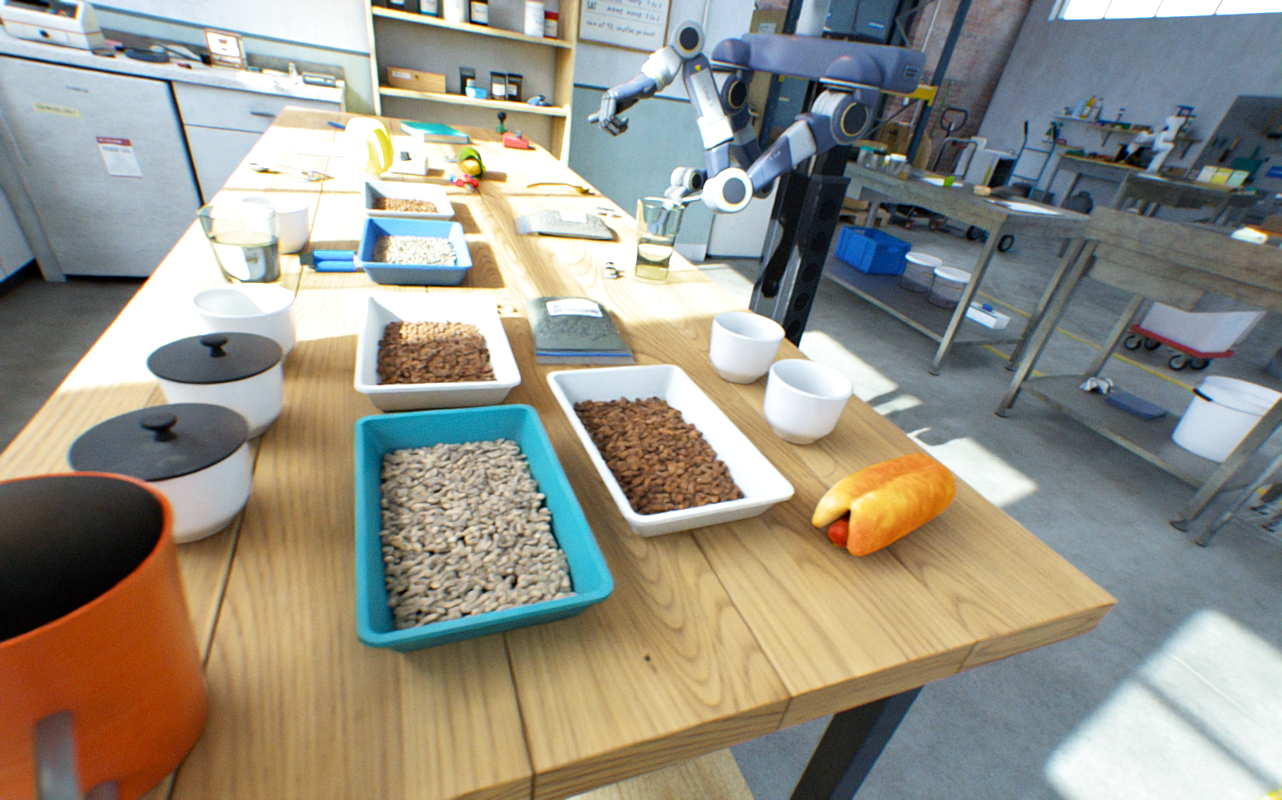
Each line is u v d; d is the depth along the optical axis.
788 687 0.372
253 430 0.487
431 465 0.481
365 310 0.662
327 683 0.331
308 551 0.407
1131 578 2.009
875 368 3.218
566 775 0.319
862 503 0.463
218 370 0.454
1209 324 3.708
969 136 9.750
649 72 1.205
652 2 3.432
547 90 3.478
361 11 3.009
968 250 6.305
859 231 6.312
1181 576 2.060
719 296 0.983
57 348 2.248
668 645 0.385
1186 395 3.549
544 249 1.064
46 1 2.421
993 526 0.548
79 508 0.270
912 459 0.528
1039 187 9.102
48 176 2.488
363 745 0.306
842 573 0.466
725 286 4.041
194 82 2.478
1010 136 9.453
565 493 0.444
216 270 0.783
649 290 0.958
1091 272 2.534
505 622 0.358
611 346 0.729
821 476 0.576
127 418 0.391
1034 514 2.249
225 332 0.505
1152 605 1.910
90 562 0.283
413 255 0.892
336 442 0.513
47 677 0.214
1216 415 2.341
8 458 0.443
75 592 0.287
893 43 8.797
